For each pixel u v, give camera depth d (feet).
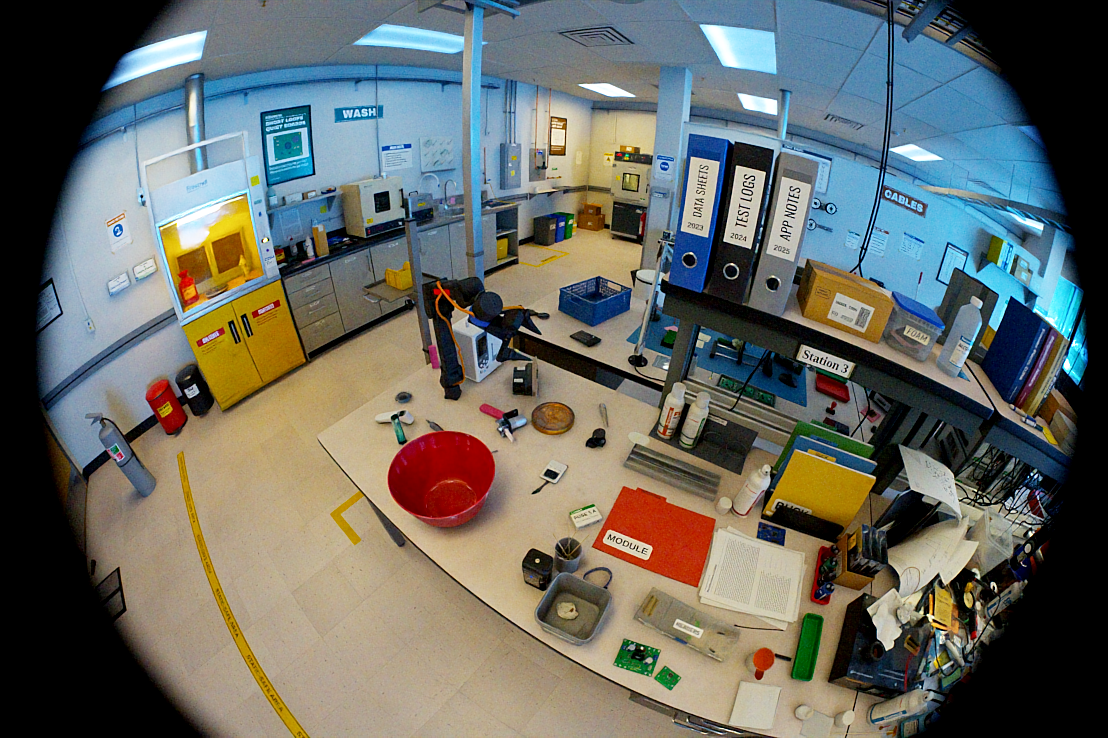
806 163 1.540
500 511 2.924
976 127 3.007
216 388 6.303
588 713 2.907
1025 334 1.025
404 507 2.494
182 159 4.641
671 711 2.102
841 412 4.096
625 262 17.458
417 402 4.084
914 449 2.404
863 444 2.584
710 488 3.095
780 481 2.724
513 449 3.568
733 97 12.031
